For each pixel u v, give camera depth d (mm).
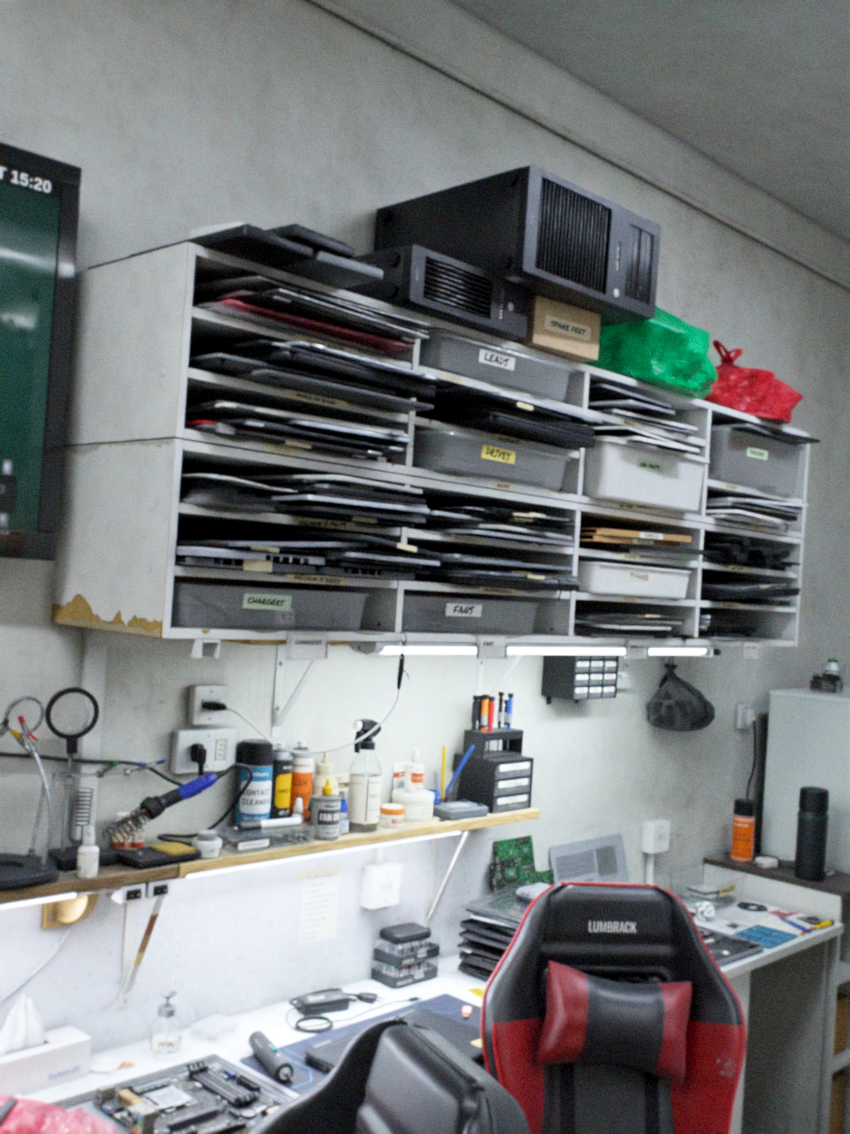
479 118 2691
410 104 2528
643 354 2579
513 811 2658
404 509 1920
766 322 3713
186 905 2180
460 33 2634
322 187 2357
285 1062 1981
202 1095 1898
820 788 3368
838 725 3522
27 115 1897
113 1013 2075
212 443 1784
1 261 1791
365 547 2051
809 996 3258
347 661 2455
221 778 2230
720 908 3307
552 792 2990
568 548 2444
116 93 2013
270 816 2266
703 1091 2052
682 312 3351
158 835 2084
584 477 2502
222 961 2245
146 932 2043
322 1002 2306
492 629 2373
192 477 1780
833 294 4052
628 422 2587
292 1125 1456
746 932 3075
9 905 1804
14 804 1926
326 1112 1433
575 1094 2050
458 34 2629
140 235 2057
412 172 2540
